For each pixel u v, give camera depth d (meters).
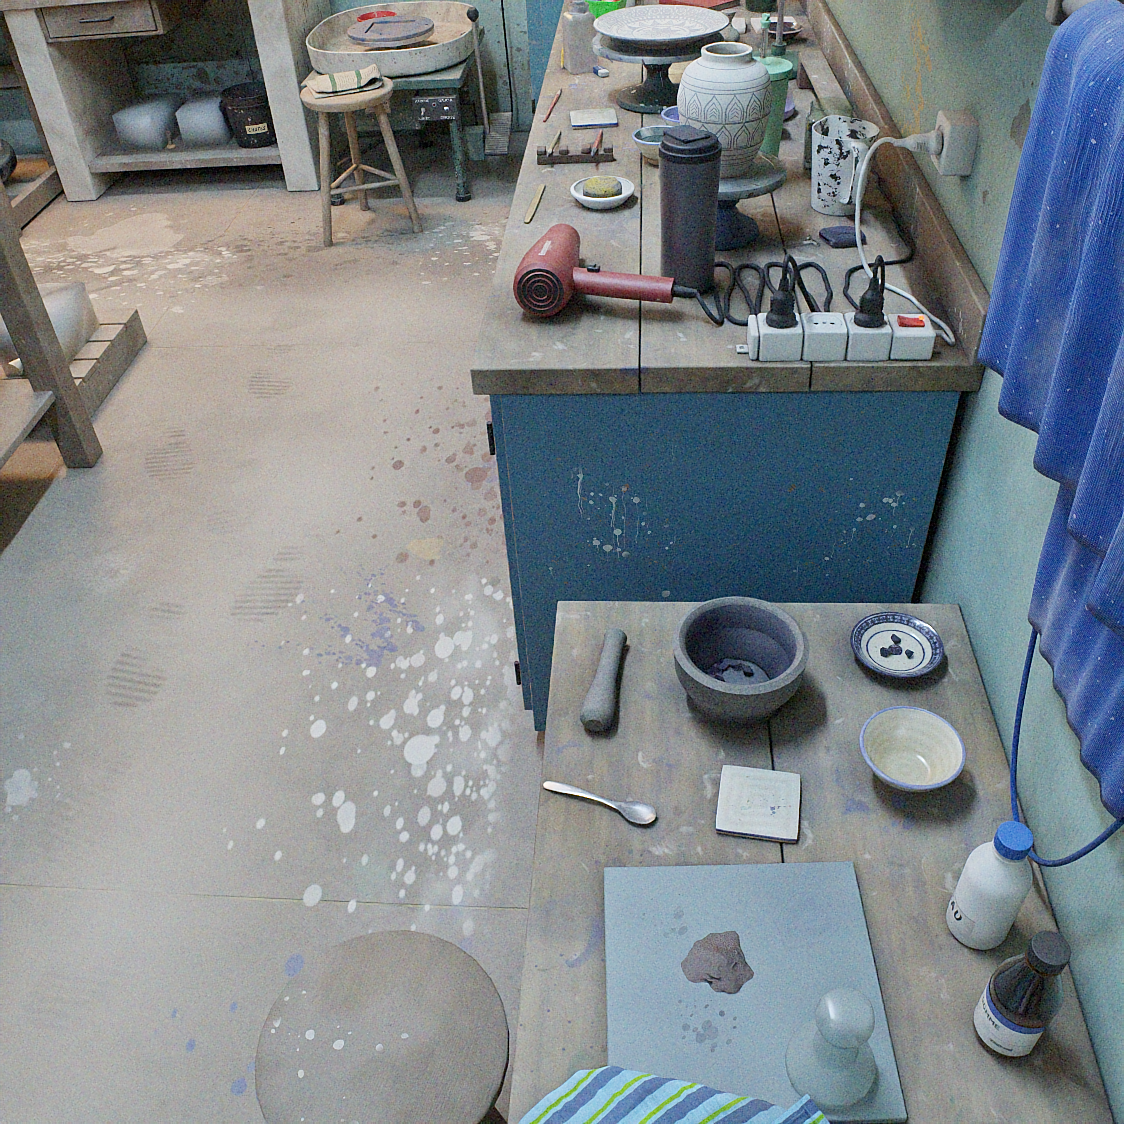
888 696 1.195
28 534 2.316
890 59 1.658
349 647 1.999
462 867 1.622
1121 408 0.667
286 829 1.690
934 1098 0.857
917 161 1.502
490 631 2.014
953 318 1.267
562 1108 0.854
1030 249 0.844
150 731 1.861
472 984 1.195
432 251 3.327
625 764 1.141
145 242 3.516
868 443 1.306
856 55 1.929
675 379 1.242
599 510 1.407
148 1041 1.428
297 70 3.513
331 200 3.651
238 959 1.519
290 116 3.596
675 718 1.186
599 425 1.314
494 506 2.303
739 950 0.953
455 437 2.519
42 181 3.786
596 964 0.966
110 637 2.050
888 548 1.419
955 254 1.269
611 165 1.727
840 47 1.984
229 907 1.585
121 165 3.767
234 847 1.668
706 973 0.937
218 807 1.729
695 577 1.477
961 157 1.241
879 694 1.197
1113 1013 0.848
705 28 1.874
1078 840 0.932
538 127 1.889
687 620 1.175
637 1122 0.842
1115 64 0.671
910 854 1.037
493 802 1.713
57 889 1.621
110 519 2.342
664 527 1.420
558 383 1.253
